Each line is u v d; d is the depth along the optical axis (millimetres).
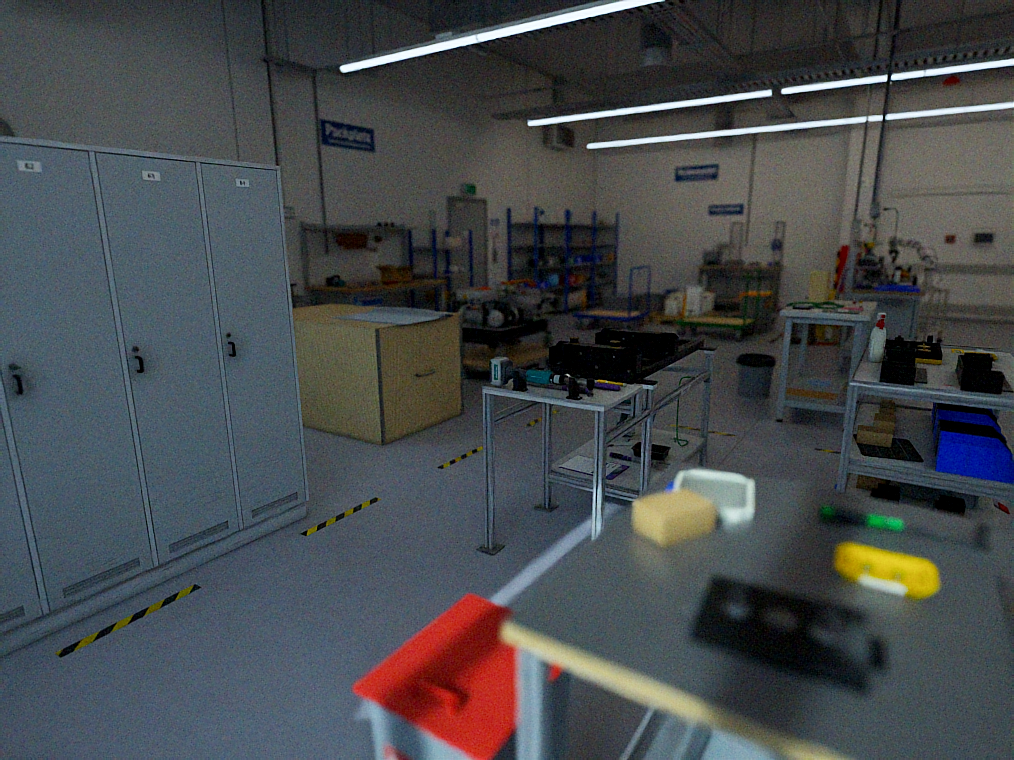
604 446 2459
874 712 724
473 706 1141
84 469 2297
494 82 10132
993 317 10232
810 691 758
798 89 7278
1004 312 10124
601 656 824
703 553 1091
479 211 10211
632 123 12945
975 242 10116
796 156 11374
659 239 13113
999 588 976
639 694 789
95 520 2351
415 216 8930
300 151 7160
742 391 5660
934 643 846
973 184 10037
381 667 1247
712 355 3700
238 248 2713
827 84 7105
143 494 2493
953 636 860
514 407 2920
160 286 2450
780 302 12023
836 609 836
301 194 7243
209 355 2659
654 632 873
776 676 784
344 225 7545
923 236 10545
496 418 2777
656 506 1144
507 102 10508
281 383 2989
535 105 11257
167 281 2470
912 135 10355
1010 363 2687
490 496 2818
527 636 878
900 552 1089
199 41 6036
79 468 2282
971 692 754
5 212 2005
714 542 1130
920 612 915
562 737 1339
